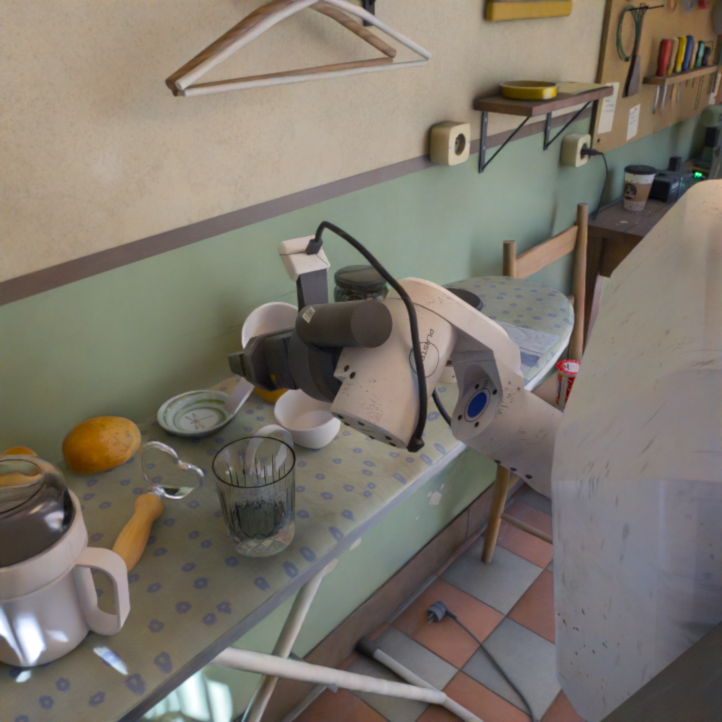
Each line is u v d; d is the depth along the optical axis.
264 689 1.040
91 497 0.736
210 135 0.870
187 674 0.570
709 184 0.340
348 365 0.529
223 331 0.990
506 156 1.446
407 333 0.510
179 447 0.814
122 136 0.780
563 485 0.224
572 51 1.528
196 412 0.864
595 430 0.214
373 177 1.137
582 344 1.815
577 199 1.792
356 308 0.482
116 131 0.772
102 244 0.803
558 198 1.703
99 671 0.549
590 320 1.915
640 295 0.276
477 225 1.443
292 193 1.011
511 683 1.512
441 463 0.814
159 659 0.561
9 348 0.754
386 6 1.038
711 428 0.173
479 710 1.462
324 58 0.976
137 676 0.547
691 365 0.183
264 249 1.002
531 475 0.570
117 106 0.764
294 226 1.034
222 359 1.006
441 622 1.667
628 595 0.202
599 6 1.561
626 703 0.149
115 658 0.560
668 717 0.130
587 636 0.229
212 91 0.751
